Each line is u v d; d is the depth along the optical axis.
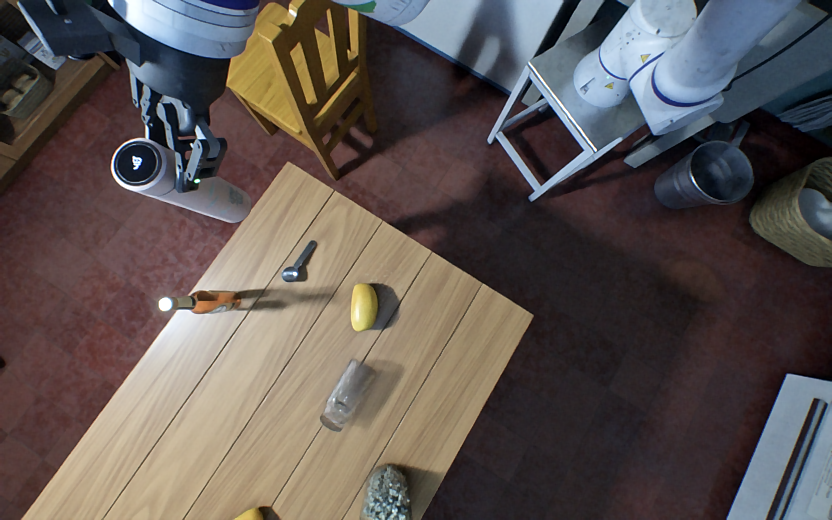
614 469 1.477
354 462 0.762
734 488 1.477
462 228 1.636
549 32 1.452
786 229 1.511
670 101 0.816
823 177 1.571
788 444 1.364
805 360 1.574
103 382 1.484
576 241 1.639
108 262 1.568
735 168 1.501
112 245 1.581
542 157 1.706
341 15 0.917
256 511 0.719
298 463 0.761
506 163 1.696
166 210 1.615
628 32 0.893
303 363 0.794
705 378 1.549
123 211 1.609
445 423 0.780
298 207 0.854
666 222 1.666
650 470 1.480
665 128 0.904
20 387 1.472
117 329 1.522
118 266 1.567
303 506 0.745
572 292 1.598
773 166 1.728
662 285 1.614
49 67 1.623
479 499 1.445
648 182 1.698
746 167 1.461
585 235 1.645
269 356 0.794
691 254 1.643
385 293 0.824
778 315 1.604
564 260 1.622
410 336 0.810
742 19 0.551
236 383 0.783
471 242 1.626
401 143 1.699
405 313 0.818
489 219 1.646
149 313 1.536
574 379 1.535
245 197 0.528
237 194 0.502
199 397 0.776
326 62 1.259
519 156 1.562
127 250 1.580
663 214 1.672
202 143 0.303
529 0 1.233
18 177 1.623
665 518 1.450
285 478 0.753
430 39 1.687
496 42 1.477
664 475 1.478
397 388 0.790
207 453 0.758
